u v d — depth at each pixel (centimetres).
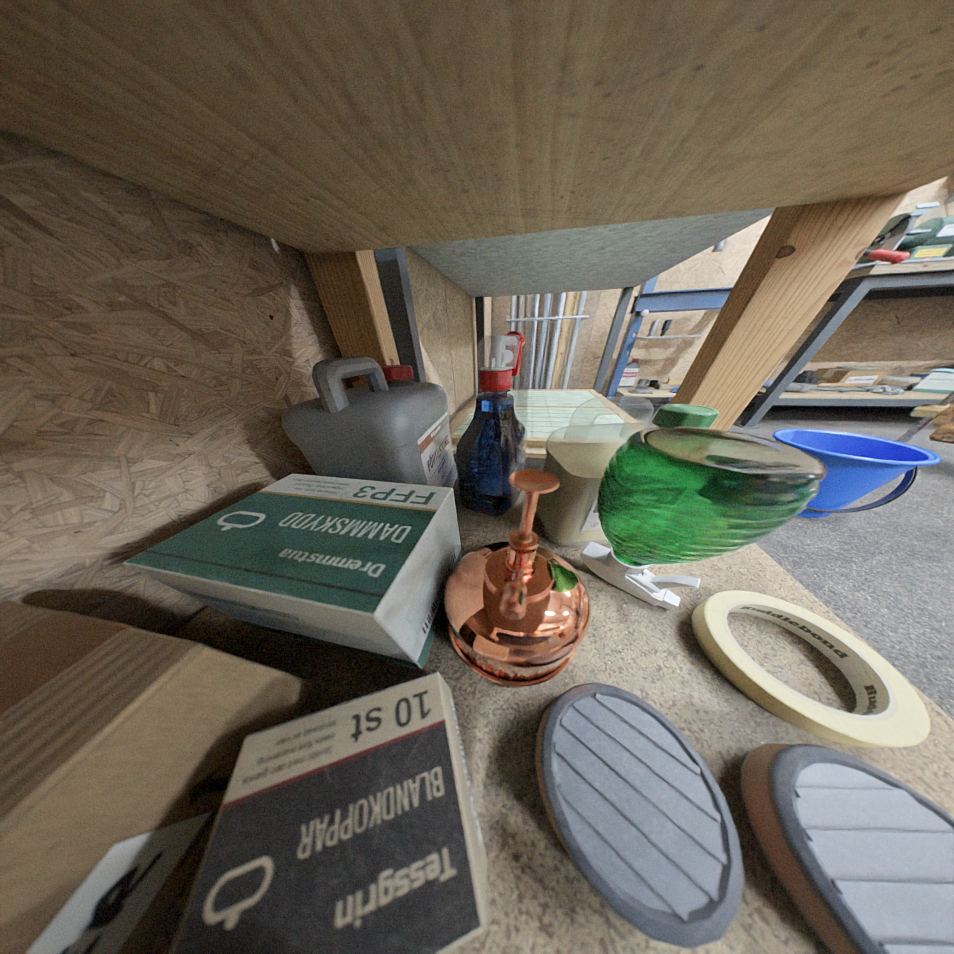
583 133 13.2
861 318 146.0
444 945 7.2
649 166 15.8
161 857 10.2
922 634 43.7
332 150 13.8
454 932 7.4
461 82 10.4
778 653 19.0
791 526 69.3
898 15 8.6
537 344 183.8
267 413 28.8
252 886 8.1
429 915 7.6
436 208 19.9
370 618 11.2
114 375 17.8
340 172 15.5
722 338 28.6
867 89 11.2
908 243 101.9
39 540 15.7
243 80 10.1
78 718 8.6
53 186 14.9
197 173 15.2
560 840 11.2
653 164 15.6
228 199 17.9
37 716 8.7
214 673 11.5
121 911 9.2
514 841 12.1
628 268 75.9
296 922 7.6
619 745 12.8
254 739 11.2
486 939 10.2
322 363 19.2
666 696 16.9
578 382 197.9
